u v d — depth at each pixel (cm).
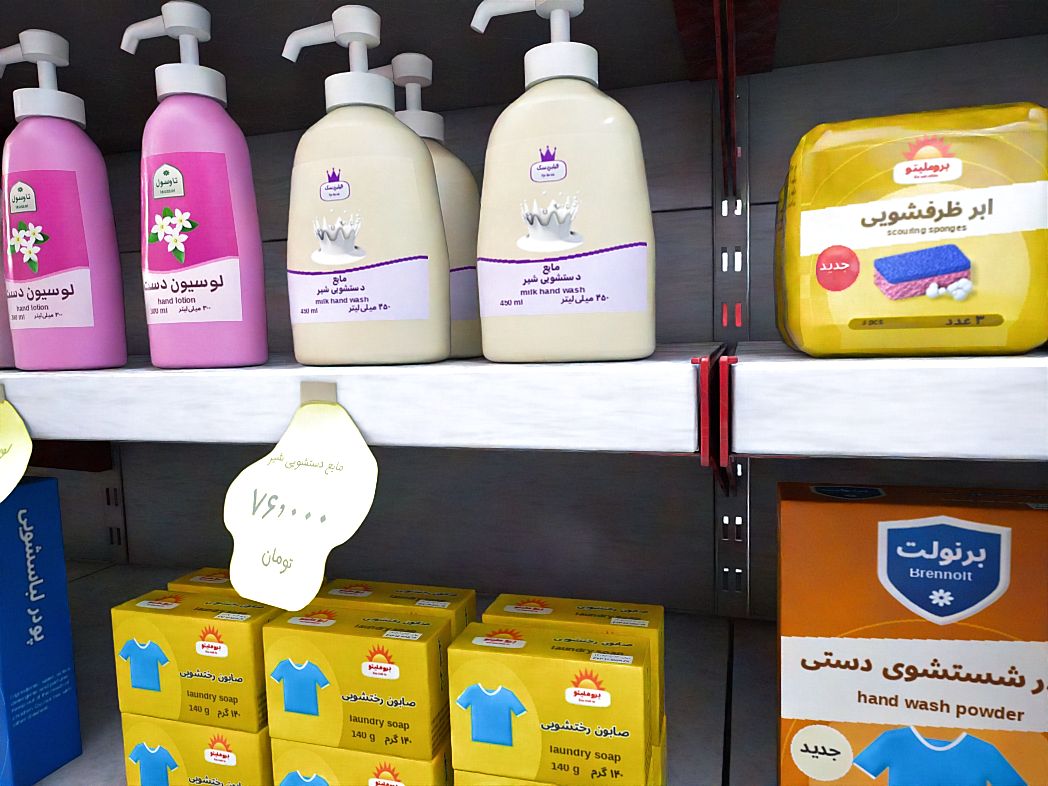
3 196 39.9
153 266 37.1
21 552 43.7
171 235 36.5
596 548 70.6
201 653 38.9
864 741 34.1
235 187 36.8
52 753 45.6
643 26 52.0
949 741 33.0
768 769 43.9
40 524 44.8
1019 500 32.8
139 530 87.4
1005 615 31.8
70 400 36.1
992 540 31.7
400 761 35.8
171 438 34.5
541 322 31.5
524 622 37.5
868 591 33.4
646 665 33.0
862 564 33.4
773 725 48.7
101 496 88.7
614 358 31.4
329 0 46.5
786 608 34.6
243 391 33.0
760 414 26.4
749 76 62.4
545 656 32.9
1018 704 32.0
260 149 77.4
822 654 34.3
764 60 58.8
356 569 78.9
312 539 28.6
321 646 36.4
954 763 33.0
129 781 41.3
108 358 40.7
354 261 33.6
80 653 63.2
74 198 39.2
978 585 32.0
